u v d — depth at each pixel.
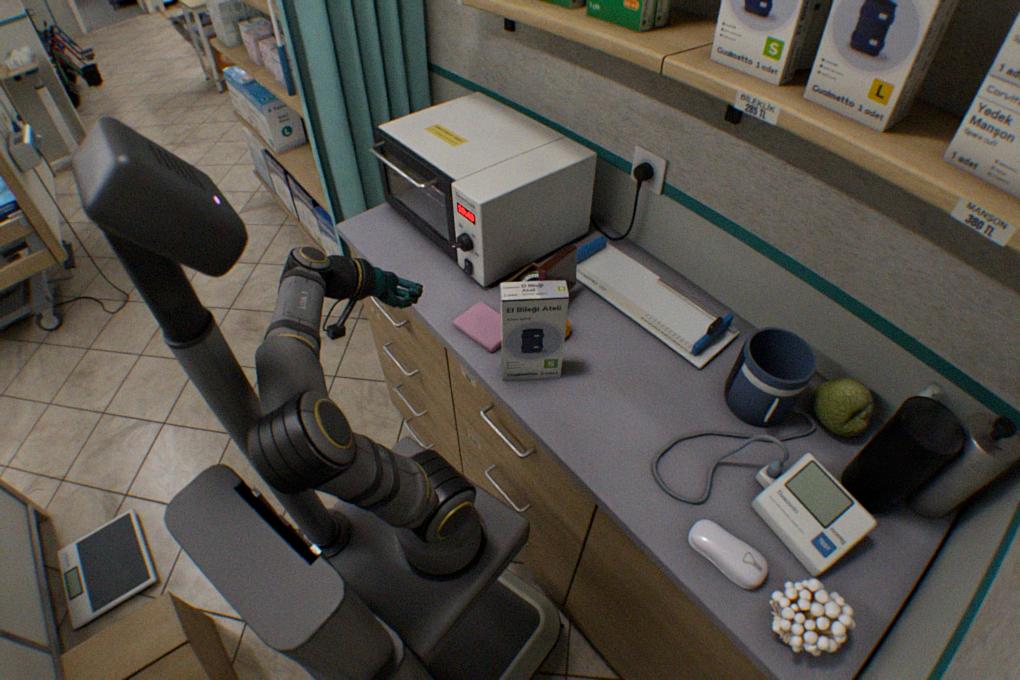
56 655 1.286
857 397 0.828
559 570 1.270
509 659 1.202
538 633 1.243
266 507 0.530
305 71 1.411
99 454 1.873
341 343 2.224
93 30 6.292
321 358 2.172
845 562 0.736
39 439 1.917
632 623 1.043
